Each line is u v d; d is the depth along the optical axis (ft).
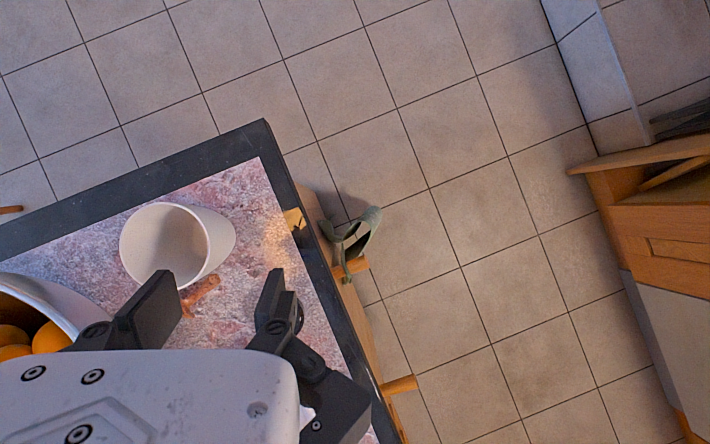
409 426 4.464
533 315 4.449
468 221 4.385
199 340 1.364
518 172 4.378
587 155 4.391
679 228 3.170
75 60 4.205
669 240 3.351
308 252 1.364
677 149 2.989
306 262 1.365
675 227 3.205
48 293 0.978
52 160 4.240
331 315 1.375
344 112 4.301
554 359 4.477
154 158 4.268
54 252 1.339
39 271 1.340
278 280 0.553
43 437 0.276
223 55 4.243
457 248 4.394
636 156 3.418
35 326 1.285
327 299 1.372
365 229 4.360
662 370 4.394
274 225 1.355
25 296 0.922
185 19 4.217
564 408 4.503
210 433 0.279
